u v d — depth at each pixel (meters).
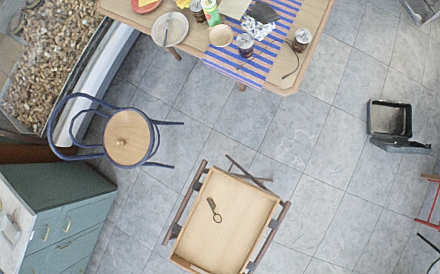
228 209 0.827
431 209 1.356
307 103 1.738
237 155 1.657
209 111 1.740
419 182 1.551
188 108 1.749
